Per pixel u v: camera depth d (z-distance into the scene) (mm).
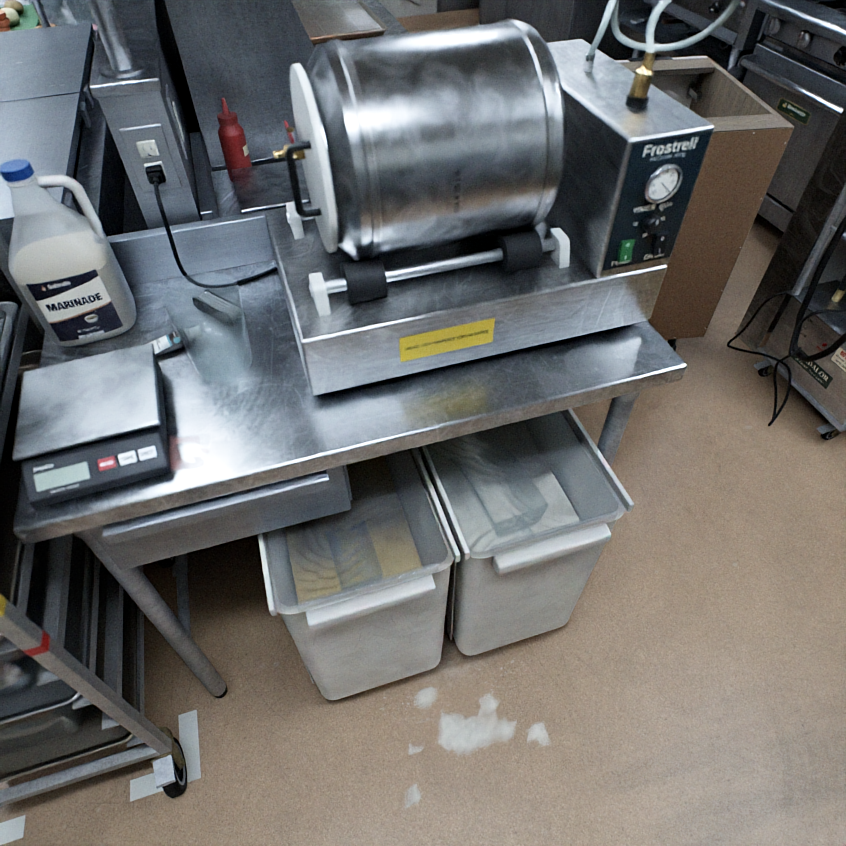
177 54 1834
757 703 1523
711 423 2147
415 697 1545
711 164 1724
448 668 1592
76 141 1424
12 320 1134
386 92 780
